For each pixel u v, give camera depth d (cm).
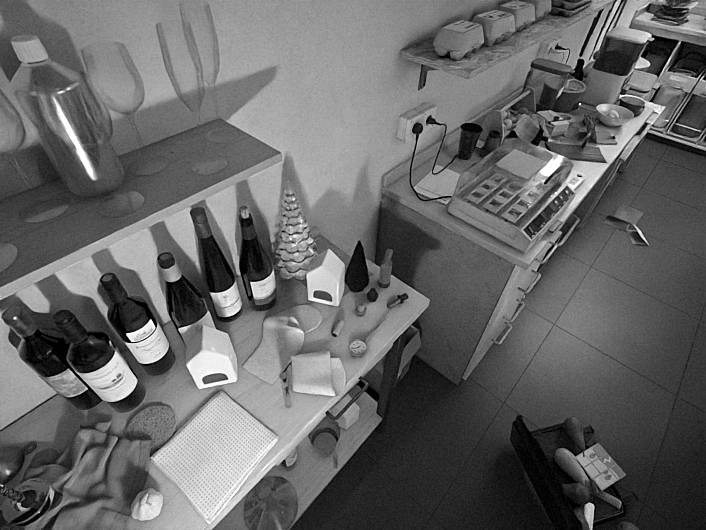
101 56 62.0
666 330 215.2
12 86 50.9
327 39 94.8
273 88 90.0
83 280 78.4
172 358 93.5
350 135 120.3
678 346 208.1
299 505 136.7
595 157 169.9
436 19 124.0
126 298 75.3
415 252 157.6
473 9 137.5
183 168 69.1
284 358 94.2
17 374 77.7
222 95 81.2
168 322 100.7
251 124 90.4
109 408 84.6
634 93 216.6
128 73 66.1
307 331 99.9
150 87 69.8
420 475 159.4
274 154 73.5
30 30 54.3
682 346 208.2
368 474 159.0
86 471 74.8
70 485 72.4
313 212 125.7
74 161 57.5
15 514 44.4
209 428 81.8
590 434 173.6
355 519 147.9
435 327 174.9
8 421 81.3
